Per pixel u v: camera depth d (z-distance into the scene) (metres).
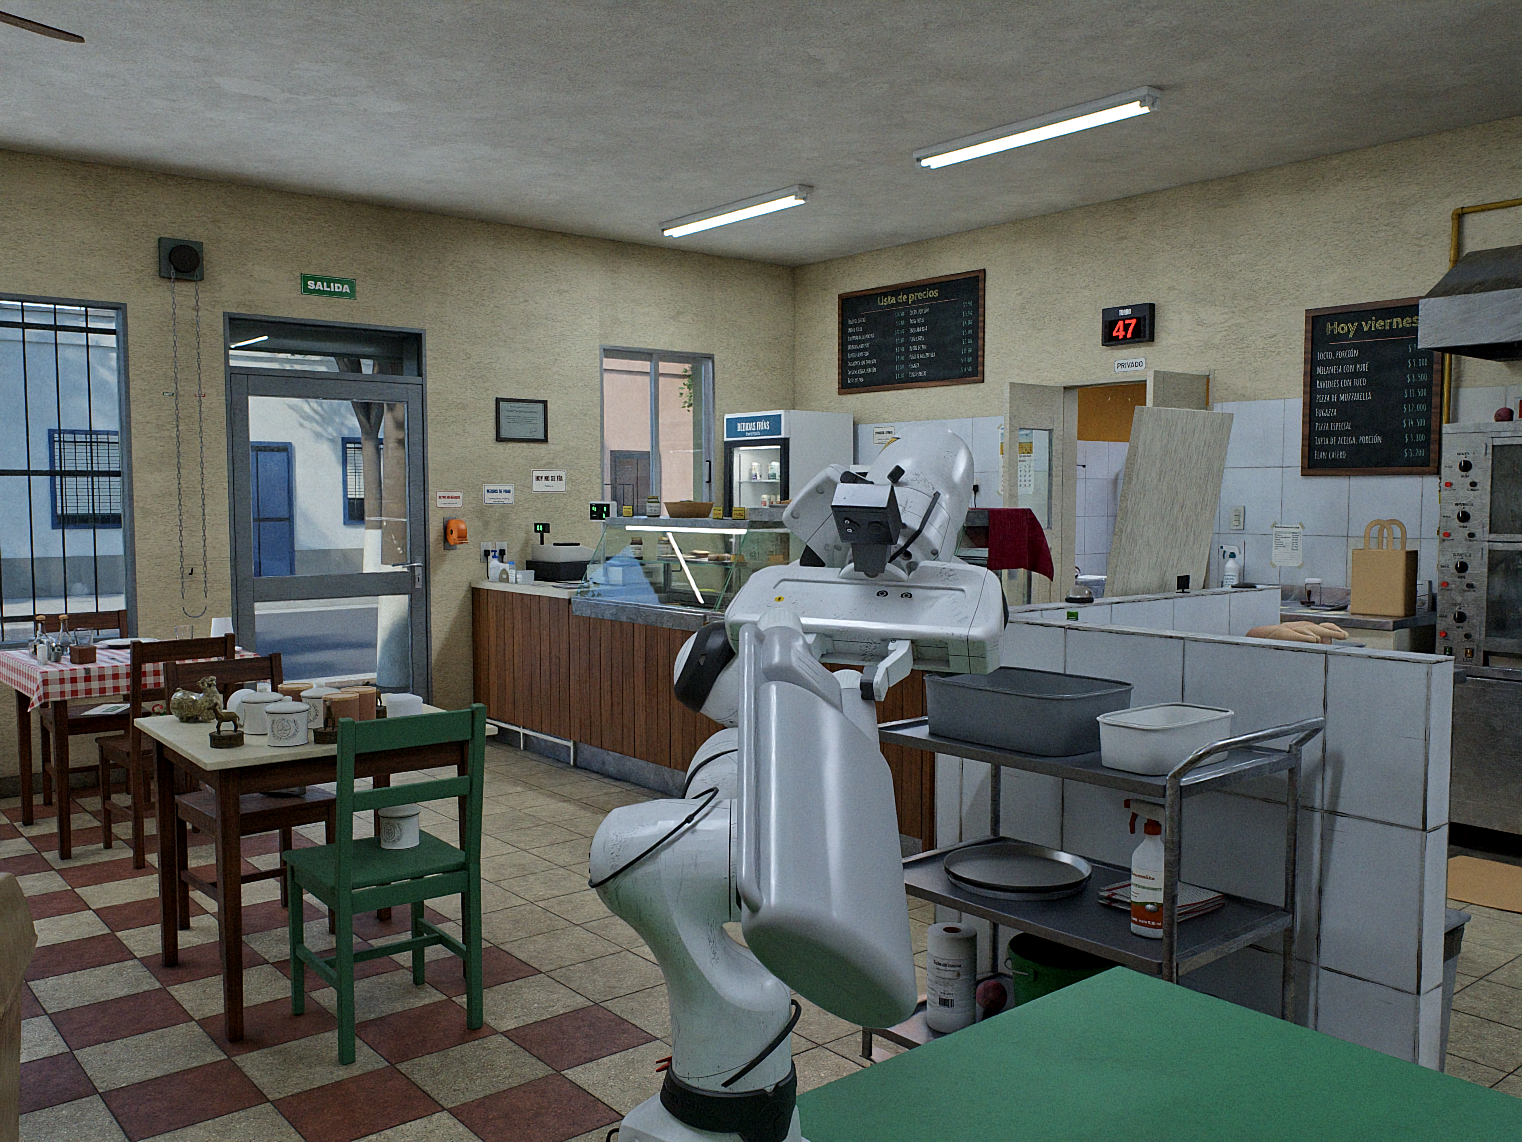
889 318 8.198
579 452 7.875
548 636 6.789
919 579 0.922
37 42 4.464
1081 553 11.149
